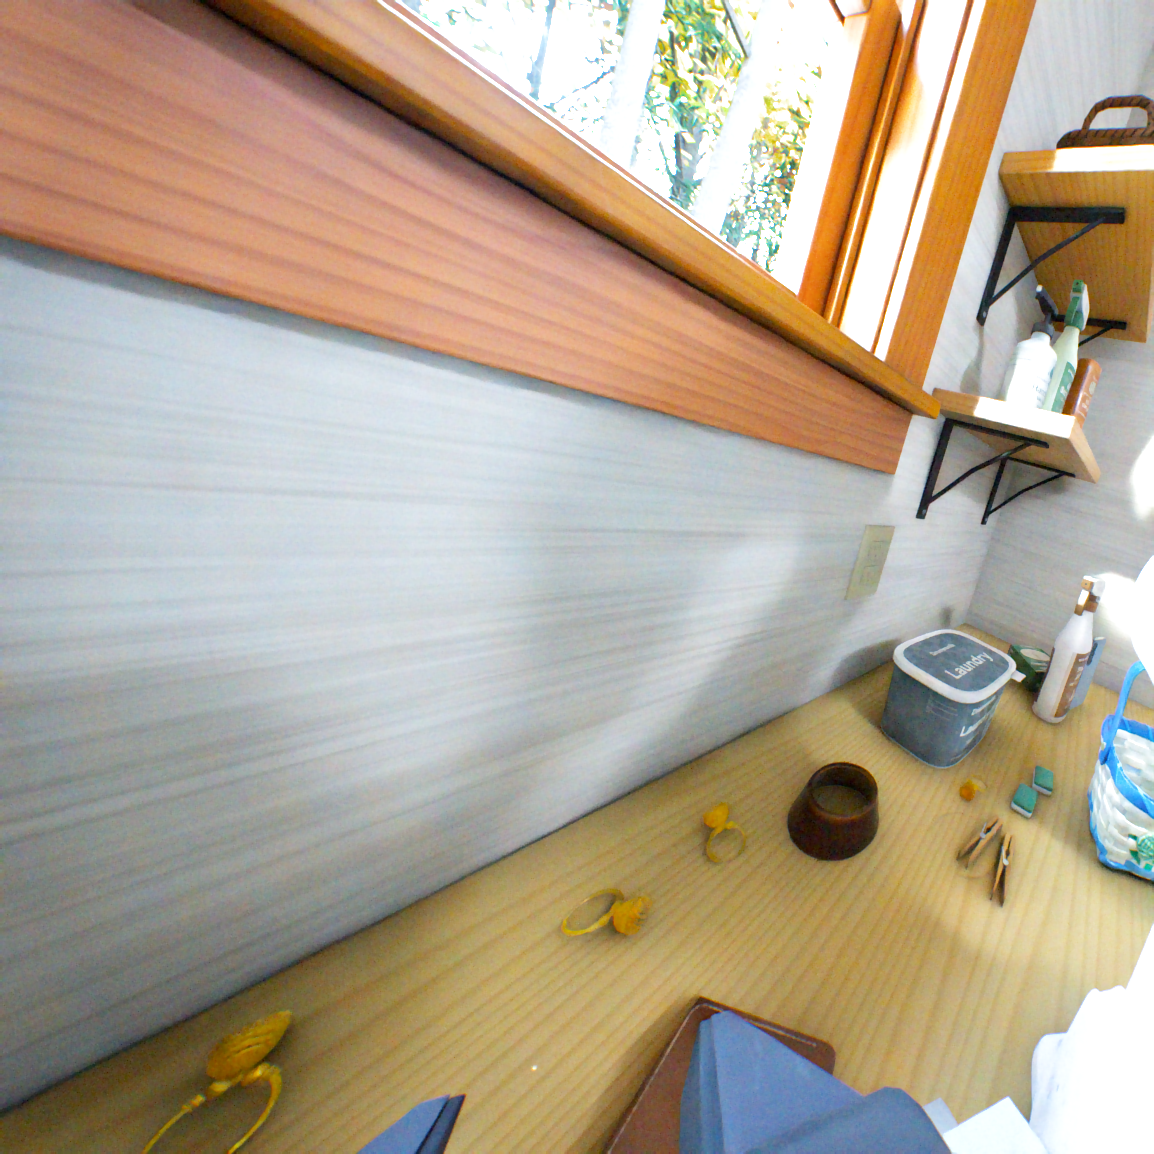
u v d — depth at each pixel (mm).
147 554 151
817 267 437
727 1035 76
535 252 200
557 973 239
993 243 603
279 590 177
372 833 227
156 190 127
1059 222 601
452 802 254
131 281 135
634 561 303
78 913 161
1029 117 579
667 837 330
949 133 422
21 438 129
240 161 136
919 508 660
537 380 227
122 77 119
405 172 163
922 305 473
